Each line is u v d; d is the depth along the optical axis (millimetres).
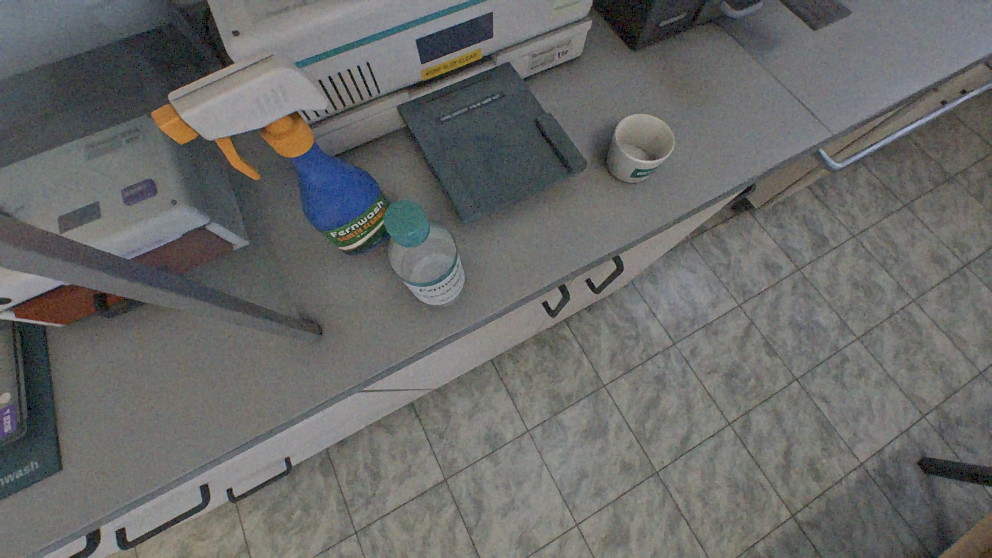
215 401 355
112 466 335
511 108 423
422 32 361
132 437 344
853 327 1297
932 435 1177
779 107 484
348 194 319
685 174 447
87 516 322
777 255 1390
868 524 1092
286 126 240
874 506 1108
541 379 1231
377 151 456
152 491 331
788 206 1463
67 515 322
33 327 376
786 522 1093
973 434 1178
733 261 1380
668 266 1372
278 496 1109
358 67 360
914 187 1498
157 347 373
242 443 344
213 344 374
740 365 1250
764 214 1450
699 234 1418
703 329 1291
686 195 437
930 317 1311
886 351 1268
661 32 502
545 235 418
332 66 347
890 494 1119
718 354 1262
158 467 335
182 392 358
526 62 465
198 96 198
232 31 294
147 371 365
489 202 381
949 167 1533
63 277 158
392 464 1141
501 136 410
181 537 1071
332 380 363
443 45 385
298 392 359
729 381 1232
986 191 1494
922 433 1179
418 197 434
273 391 359
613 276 527
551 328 1289
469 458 1148
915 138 1583
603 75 501
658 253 851
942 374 1243
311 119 386
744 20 540
